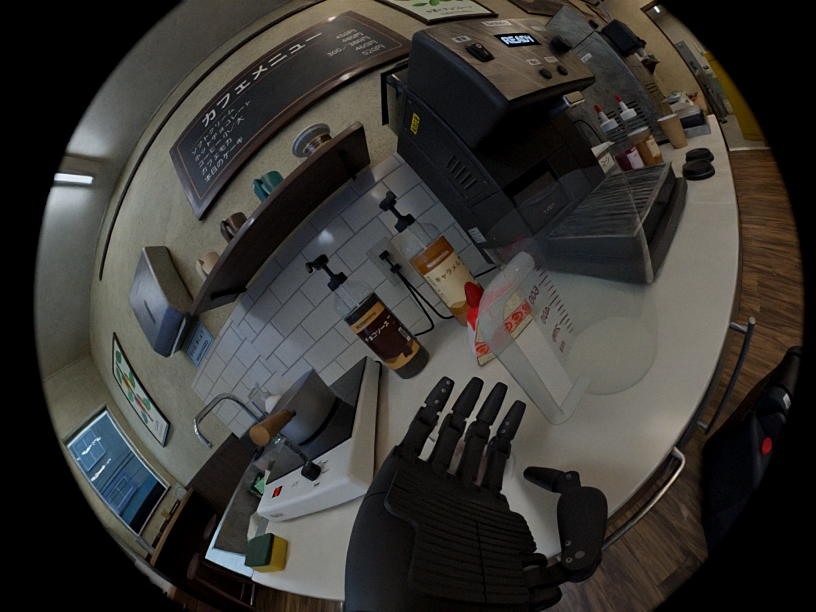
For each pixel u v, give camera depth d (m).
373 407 0.348
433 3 0.331
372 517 0.050
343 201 0.538
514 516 0.065
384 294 0.606
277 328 0.583
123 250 0.374
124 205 0.317
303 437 0.310
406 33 0.405
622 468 0.074
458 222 0.534
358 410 0.310
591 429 0.117
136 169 0.290
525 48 0.129
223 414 0.613
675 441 0.054
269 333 0.582
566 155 0.285
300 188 0.383
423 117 0.275
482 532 0.050
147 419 0.542
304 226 0.537
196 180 0.417
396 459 0.092
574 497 0.058
